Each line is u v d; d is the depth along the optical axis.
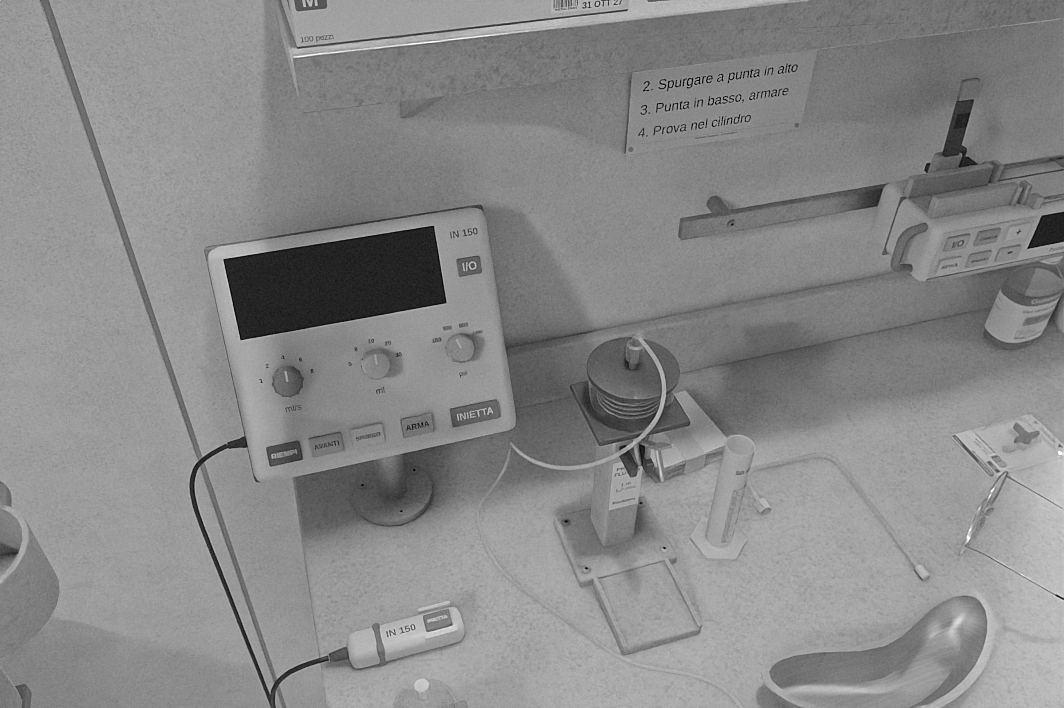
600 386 0.798
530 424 1.120
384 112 0.859
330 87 0.580
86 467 1.018
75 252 0.853
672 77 0.925
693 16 0.626
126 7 0.734
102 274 0.876
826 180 1.084
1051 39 1.052
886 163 1.097
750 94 0.968
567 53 0.615
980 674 0.875
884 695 0.854
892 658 0.861
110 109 0.781
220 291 0.850
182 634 1.252
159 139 0.810
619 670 0.873
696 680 0.866
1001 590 0.947
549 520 1.008
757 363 1.211
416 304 0.900
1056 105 1.122
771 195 1.073
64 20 0.726
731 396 1.162
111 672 1.258
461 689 0.856
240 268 0.850
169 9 0.745
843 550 0.983
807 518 1.015
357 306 0.885
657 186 1.013
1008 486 1.055
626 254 1.062
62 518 1.054
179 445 1.039
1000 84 1.072
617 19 0.614
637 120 0.945
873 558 0.975
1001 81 1.070
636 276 1.089
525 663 0.877
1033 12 0.715
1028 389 1.180
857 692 0.856
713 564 0.967
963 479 1.062
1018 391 1.177
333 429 0.899
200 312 0.936
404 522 0.998
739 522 1.009
